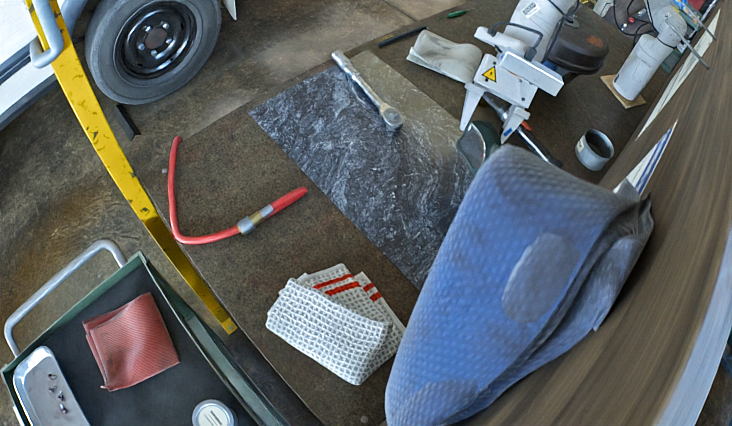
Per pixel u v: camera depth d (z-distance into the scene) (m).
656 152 0.359
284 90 0.849
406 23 2.484
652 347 0.099
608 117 0.971
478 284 0.200
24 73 1.120
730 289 0.088
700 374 0.075
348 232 0.709
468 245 0.203
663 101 0.691
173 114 1.903
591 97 0.999
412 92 0.890
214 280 0.635
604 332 0.149
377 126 0.828
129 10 1.376
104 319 0.637
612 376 0.109
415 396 0.214
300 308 0.603
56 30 0.333
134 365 0.587
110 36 1.395
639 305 0.135
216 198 0.706
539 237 0.175
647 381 0.087
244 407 0.591
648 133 0.572
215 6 1.737
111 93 1.626
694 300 0.094
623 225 0.168
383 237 0.711
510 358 0.180
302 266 0.669
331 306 0.602
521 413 0.155
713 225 0.114
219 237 0.656
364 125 0.825
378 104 0.832
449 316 0.214
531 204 0.181
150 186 0.699
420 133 0.834
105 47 1.415
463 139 0.662
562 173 0.193
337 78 0.883
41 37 0.334
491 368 0.186
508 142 0.860
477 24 1.076
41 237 1.478
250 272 0.651
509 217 0.186
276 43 2.240
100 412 0.554
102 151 0.552
